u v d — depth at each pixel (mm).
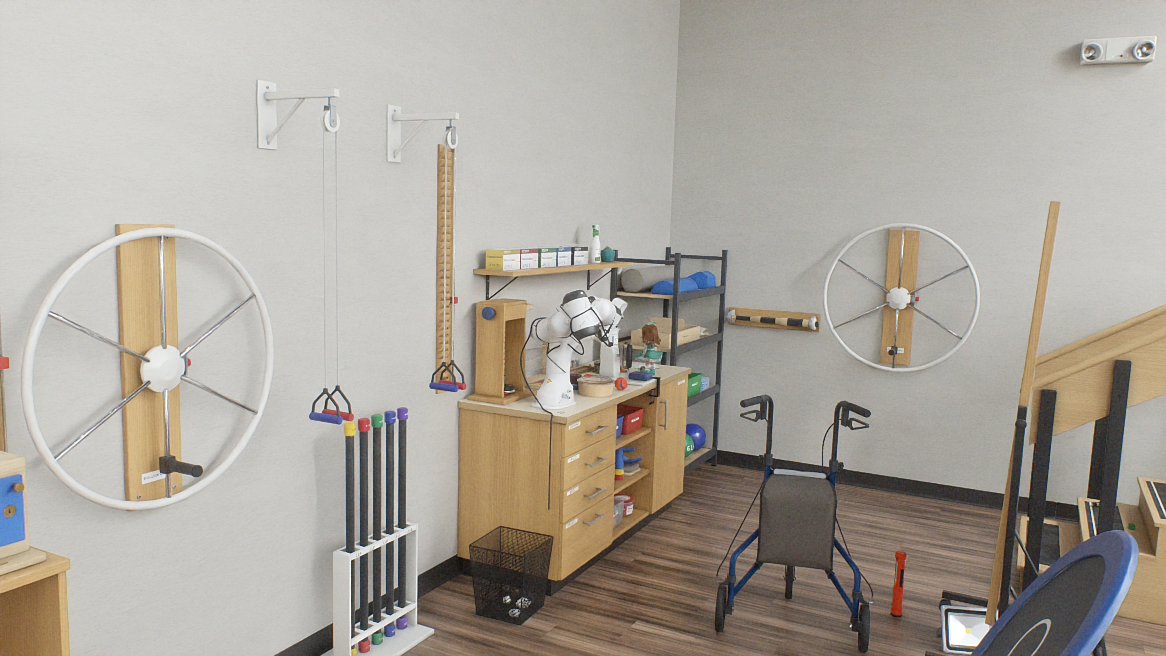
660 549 4579
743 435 6109
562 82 4679
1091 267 5047
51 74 2303
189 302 2738
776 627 3740
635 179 5611
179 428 2717
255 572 3072
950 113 5305
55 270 2357
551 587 3973
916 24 5342
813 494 3663
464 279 4037
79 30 2359
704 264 6115
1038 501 4015
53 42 2301
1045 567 4090
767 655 3497
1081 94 4984
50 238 2338
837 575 4311
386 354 3595
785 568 4026
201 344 2791
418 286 3742
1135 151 4893
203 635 2896
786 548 3707
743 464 6127
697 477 5870
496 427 3995
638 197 5676
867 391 5693
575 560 4030
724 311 6028
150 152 2576
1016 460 3144
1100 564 2500
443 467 4018
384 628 3521
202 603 2882
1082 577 2558
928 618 3869
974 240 5314
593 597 3980
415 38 3586
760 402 3660
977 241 5307
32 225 2293
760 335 5982
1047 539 4456
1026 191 5160
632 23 5376
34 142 2280
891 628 3763
